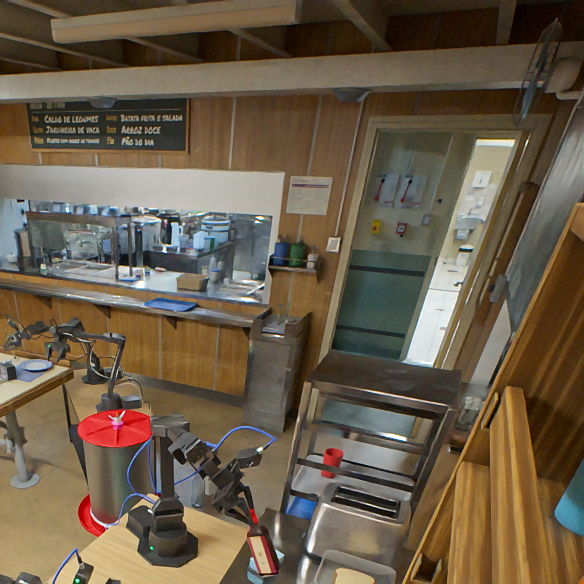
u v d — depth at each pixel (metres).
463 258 10.170
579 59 1.983
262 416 4.071
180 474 3.529
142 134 3.578
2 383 2.882
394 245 4.983
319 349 3.867
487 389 2.344
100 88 2.851
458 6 2.501
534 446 0.503
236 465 1.006
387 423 4.245
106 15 2.088
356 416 4.350
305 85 2.420
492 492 0.390
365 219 4.974
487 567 0.402
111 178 3.891
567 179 1.079
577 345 0.441
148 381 4.806
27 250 4.860
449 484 0.567
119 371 3.412
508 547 0.304
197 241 5.890
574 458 0.492
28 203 5.523
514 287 1.316
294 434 1.522
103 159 3.823
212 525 1.674
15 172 4.245
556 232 1.001
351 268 5.271
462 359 3.197
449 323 3.853
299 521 1.589
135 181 3.818
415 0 2.413
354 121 3.003
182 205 3.796
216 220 6.128
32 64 3.368
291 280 3.677
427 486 2.723
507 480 0.358
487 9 2.518
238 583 1.356
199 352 4.371
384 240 4.999
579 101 1.906
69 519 3.081
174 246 5.778
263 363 3.757
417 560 0.637
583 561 0.410
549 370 0.461
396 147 4.555
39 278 4.727
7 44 3.200
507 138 4.221
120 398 2.998
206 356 4.361
